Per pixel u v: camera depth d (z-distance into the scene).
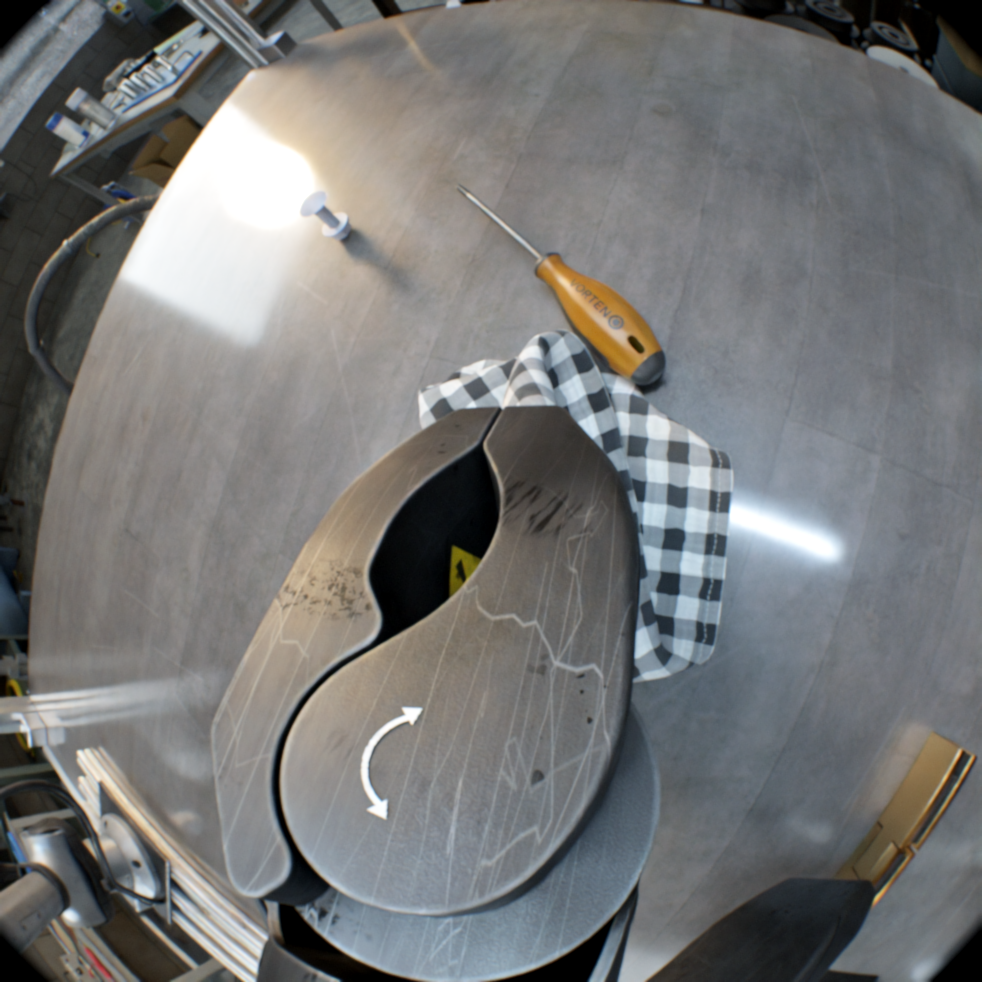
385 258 0.339
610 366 0.259
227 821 0.055
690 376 0.261
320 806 0.056
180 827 0.345
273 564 0.333
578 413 0.266
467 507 0.122
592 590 0.076
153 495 0.393
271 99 0.454
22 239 2.043
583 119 0.305
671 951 0.207
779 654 0.226
